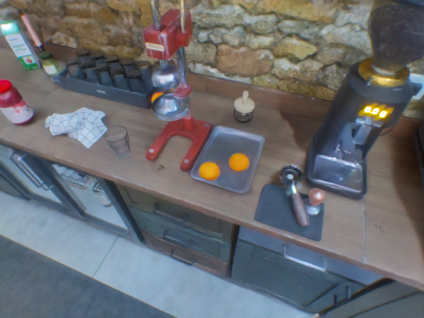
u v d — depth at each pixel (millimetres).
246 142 974
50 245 1644
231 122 1053
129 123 1057
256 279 1229
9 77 1296
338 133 791
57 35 1340
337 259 726
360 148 781
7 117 1022
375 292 852
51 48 1344
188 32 650
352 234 737
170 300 1432
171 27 626
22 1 1267
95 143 986
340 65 933
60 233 1696
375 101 623
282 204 799
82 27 1209
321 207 787
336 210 787
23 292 1464
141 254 1599
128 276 1516
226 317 1376
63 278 1509
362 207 793
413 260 689
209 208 797
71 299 1438
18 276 1521
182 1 596
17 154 1120
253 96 1097
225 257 1153
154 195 871
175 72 705
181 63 787
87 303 1423
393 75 630
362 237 731
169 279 1503
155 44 627
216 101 1145
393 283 764
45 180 1253
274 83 1081
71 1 1149
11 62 1392
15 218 1771
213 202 811
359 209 789
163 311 1397
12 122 1039
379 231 742
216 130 1011
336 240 726
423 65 834
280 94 1041
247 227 788
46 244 1649
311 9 826
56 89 1225
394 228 748
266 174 879
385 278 796
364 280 819
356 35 830
